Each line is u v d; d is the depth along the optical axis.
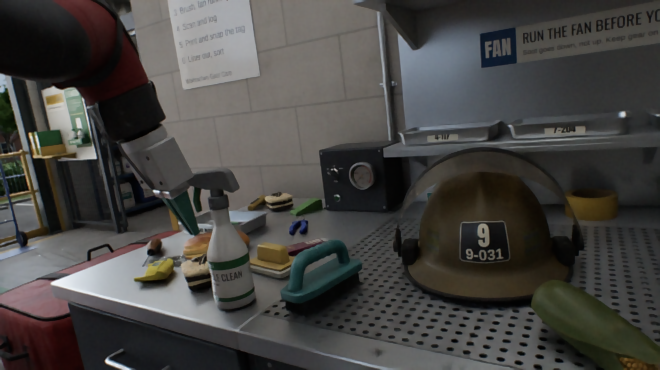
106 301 0.827
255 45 1.489
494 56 1.057
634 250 0.762
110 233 5.092
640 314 0.549
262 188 1.625
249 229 1.141
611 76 0.941
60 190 5.491
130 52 0.533
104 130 0.547
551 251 0.703
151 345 0.798
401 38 1.170
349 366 0.535
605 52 0.937
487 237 0.631
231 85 1.592
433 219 0.710
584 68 0.964
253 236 1.111
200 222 1.272
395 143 1.220
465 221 0.657
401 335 0.571
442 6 1.095
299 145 1.489
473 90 1.102
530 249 0.641
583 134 0.865
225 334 0.652
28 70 0.399
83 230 5.424
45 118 5.323
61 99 5.016
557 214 0.983
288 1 1.383
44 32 0.387
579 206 0.922
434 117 1.171
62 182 5.461
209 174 0.683
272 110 1.517
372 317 0.628
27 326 1.109
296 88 1.442
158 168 0.556
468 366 0.489
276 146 1.544
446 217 0.682
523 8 1.001
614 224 0.875
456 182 0.715
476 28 1.064
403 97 1.252
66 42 0.399
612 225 0.871
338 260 0.740
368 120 1.328
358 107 1.336
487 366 0.485
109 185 4.934
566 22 0.962
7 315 1.170
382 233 1.010
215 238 0.696
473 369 0.483
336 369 0.547
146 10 1.745
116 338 0.865
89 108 0.570
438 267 0.694
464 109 1.124
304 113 1.448
